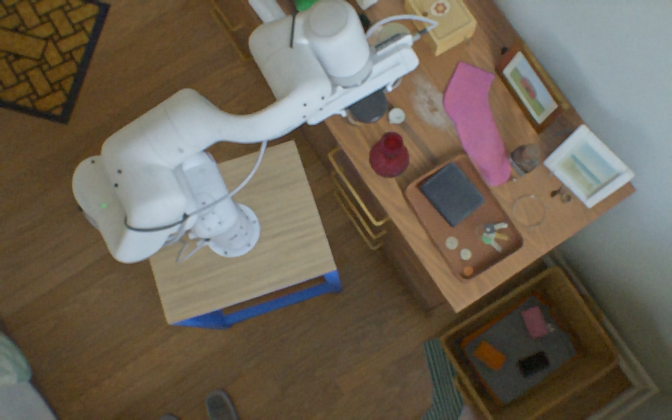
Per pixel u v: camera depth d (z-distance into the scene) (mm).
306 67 949
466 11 1529
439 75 1578
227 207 1368
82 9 2479
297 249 1649
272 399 2254
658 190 1453
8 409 1828
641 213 1580
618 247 1801
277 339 2287
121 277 2330
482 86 1568
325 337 2287
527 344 2211
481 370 2195
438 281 1496
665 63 1185
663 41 1156
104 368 2278
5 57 2453
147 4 2502
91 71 2460
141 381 2269
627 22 1212
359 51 1004
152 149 982
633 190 1526
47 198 2381
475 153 1539
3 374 1841
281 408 2249
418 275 1767
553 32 1456
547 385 2221
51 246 2351
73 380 2273
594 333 2133
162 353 2284
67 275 2333
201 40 2475
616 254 1839
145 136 980
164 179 987
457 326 2088
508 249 1501
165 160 996
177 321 1625
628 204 1611
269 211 1666
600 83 1409
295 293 2178
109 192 1070
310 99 950
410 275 1912
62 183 2390
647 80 1260
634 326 2027
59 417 2252
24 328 2304
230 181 1680
